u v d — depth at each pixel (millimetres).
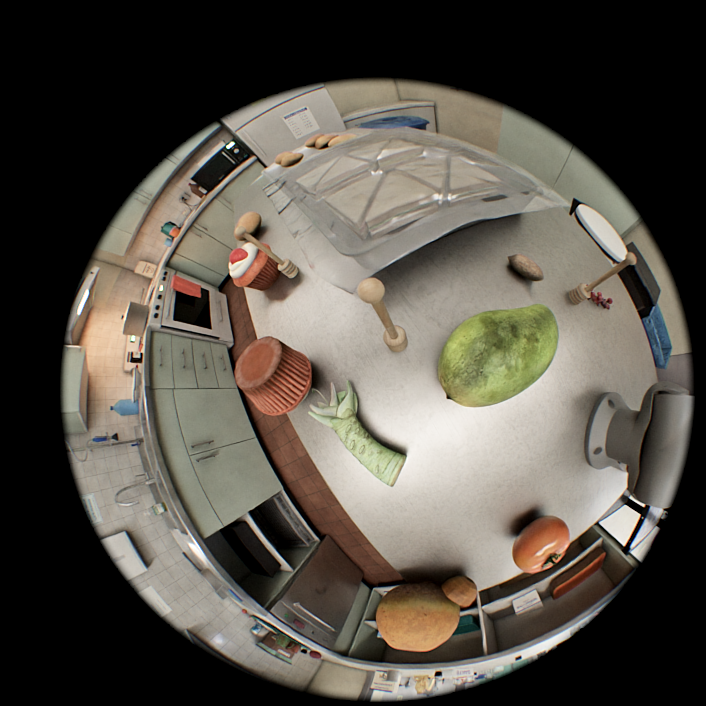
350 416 166
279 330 212
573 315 125
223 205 667
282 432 1284
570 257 115
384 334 153
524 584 566
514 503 146
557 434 135
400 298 176
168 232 529
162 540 341
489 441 156
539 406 142
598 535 315
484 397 111
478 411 159
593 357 119
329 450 196
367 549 1139
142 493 400
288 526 1163
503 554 143
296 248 210
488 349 103
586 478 117
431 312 169
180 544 445
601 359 114
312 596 635
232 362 1416
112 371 399
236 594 358
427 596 121
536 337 98
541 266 132
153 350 597
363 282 69
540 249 129
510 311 113
